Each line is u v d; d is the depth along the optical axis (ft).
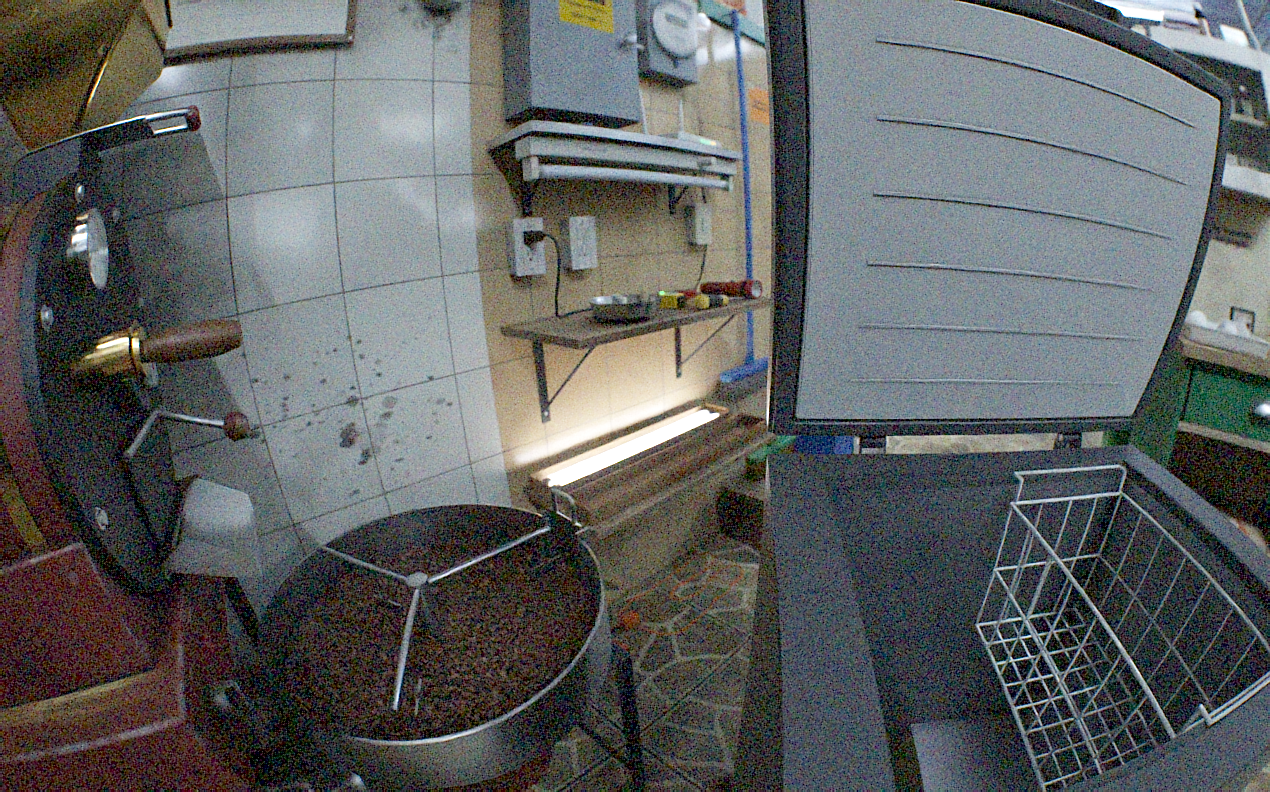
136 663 0.611
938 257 1.349
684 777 2.651
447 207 2.826
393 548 2.597
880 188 1.262
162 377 1.743
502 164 3.025
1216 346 1.771
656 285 4.271
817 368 1.682
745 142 4.499
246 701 0.842
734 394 4.987
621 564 4.606
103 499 0.664
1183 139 0.801
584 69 2.913
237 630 2.125
